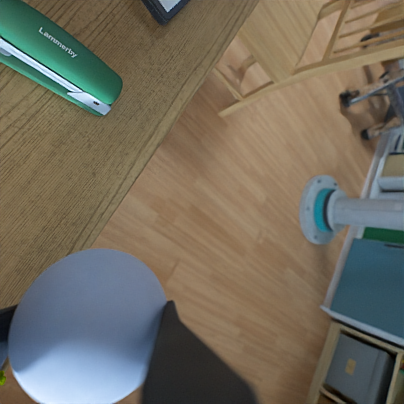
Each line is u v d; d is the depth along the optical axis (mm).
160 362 58
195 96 1181
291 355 1657
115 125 248
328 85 1824
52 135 218
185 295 1177
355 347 1767
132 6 254
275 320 1554
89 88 193
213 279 1269
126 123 254
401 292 1547
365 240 1868
